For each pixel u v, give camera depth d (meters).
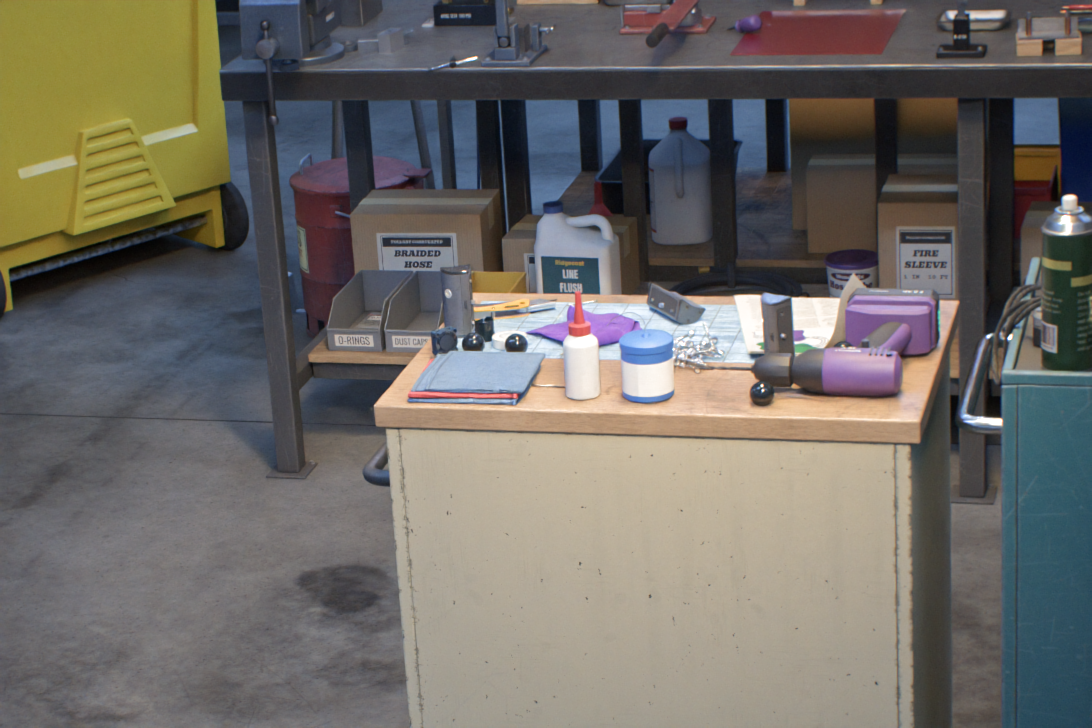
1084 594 3.461
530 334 3.852
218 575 5.535
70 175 7.184
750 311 3.872
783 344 3.627
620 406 3.560
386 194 6.394
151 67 7.295
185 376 6.687
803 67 5.342
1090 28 5.386
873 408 3.486
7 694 5.089
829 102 6.617
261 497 5.912
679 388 3.607
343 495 5.888
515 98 5.524
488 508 3.646
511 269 6.226
